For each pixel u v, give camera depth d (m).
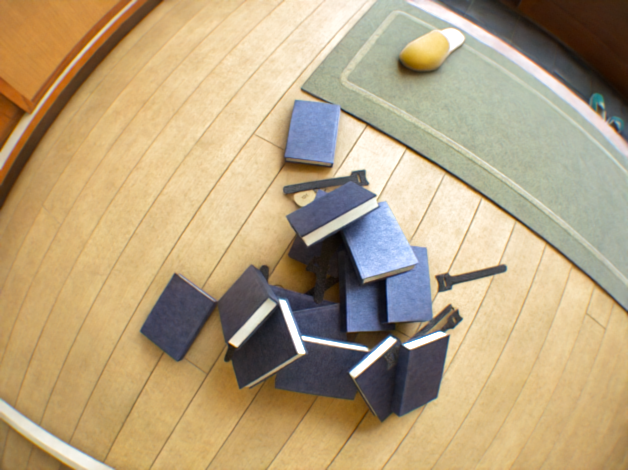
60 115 0.730
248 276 0.595
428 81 0.738
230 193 0.681
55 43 0.562
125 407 0.585
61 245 0.655
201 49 0.764
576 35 0.885
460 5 0.974
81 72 0.720
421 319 0.576
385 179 0.689
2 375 0.580
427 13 0.793
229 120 0.717
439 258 0.656
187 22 0.789
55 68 0.610
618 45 0.763
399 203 0.679
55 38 0.552
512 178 0.688
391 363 0.525
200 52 0.762
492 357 0.613
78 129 0.719
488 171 0.690
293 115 0.688
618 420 0.560
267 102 0.726
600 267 0.645
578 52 0.947
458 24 0.796
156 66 0.755
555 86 0.762
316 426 0.587
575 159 0.705
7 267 0.641
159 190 0.682
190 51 0.763
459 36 0.761
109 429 0.571
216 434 0.580
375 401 0.527
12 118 0.586
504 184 0.685
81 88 0.747
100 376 0.600
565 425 0.571
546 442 0.564
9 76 0.489
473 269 0.651
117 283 0.640
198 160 0.696
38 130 0.688
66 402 0.579
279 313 0.509
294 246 0.630
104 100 0.736
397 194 0.683
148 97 0.734
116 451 0.561
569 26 0.875
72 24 0.572
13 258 0.646
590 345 0.611
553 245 0.657
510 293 0.641
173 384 0.600
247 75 0.743
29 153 0.695
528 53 0.938
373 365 0.508
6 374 0.581
